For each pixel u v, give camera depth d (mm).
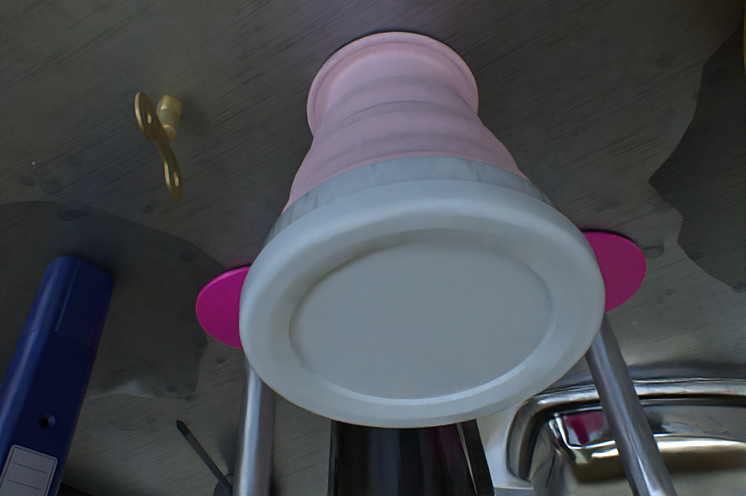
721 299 338
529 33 235
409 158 166
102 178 265
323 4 223
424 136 181
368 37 229
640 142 270
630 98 256
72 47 229
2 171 261
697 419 374
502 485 442
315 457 417
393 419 208
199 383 358
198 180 268
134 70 235
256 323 174
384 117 191
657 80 251
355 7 225
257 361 184
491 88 248
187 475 419
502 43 237
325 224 155
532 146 267
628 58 244
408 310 179
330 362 192
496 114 256
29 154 256
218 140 256
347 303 175
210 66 236
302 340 184
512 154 269
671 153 275
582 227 299
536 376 198
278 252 160
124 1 220
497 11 229
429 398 207
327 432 399
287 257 159
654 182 284
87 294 281
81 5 220
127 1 220
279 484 435
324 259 160
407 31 231
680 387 378
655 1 231
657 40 241
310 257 159
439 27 231
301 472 427
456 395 206
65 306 271
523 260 166
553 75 247
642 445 258
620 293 326
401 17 228
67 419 250
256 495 257
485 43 236
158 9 222
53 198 270
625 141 269
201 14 223
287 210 174
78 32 226
